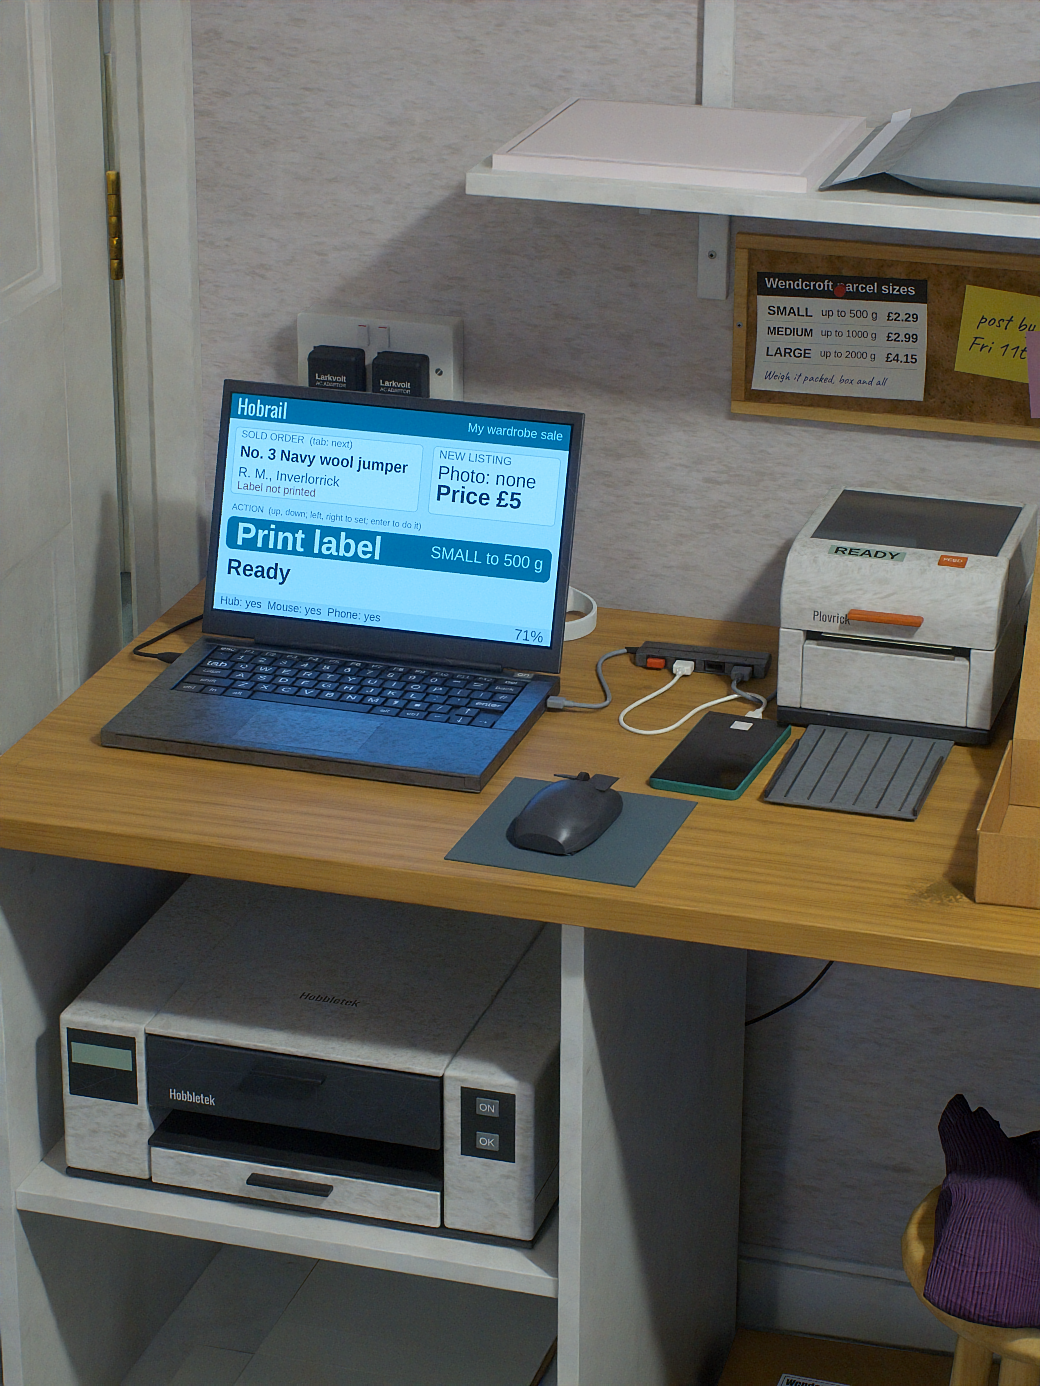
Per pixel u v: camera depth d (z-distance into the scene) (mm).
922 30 2929
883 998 3257
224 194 3166
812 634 2866
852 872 2626
